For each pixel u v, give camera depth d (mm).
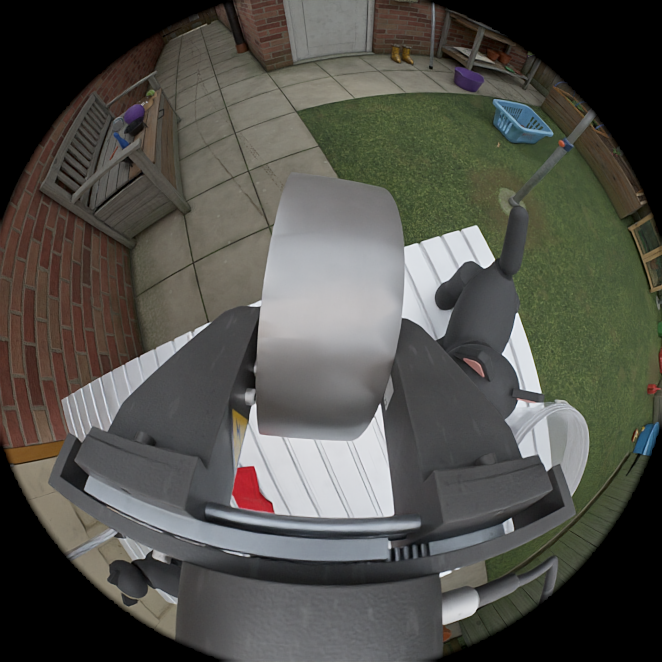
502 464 50
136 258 1340
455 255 478
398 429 79
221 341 90
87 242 924
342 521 50
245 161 1388
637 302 1164
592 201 1297
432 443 63
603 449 1049
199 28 2206
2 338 326
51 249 640
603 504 809
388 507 424
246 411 91
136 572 248
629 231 1252
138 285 1316
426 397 76
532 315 1209
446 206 1301
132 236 1277
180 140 1463
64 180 647
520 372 447
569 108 1053
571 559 615
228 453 69
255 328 99
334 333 87
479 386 225
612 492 815
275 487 438
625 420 1051
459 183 1320
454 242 481
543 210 1288
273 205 1334
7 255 349
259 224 1322
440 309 466
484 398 77
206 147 1429
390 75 1494
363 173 1342
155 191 1073
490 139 1372
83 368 758
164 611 400
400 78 1485
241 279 1287
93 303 925
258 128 1428
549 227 1271
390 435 86
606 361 1138
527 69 1355
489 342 295
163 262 1324
